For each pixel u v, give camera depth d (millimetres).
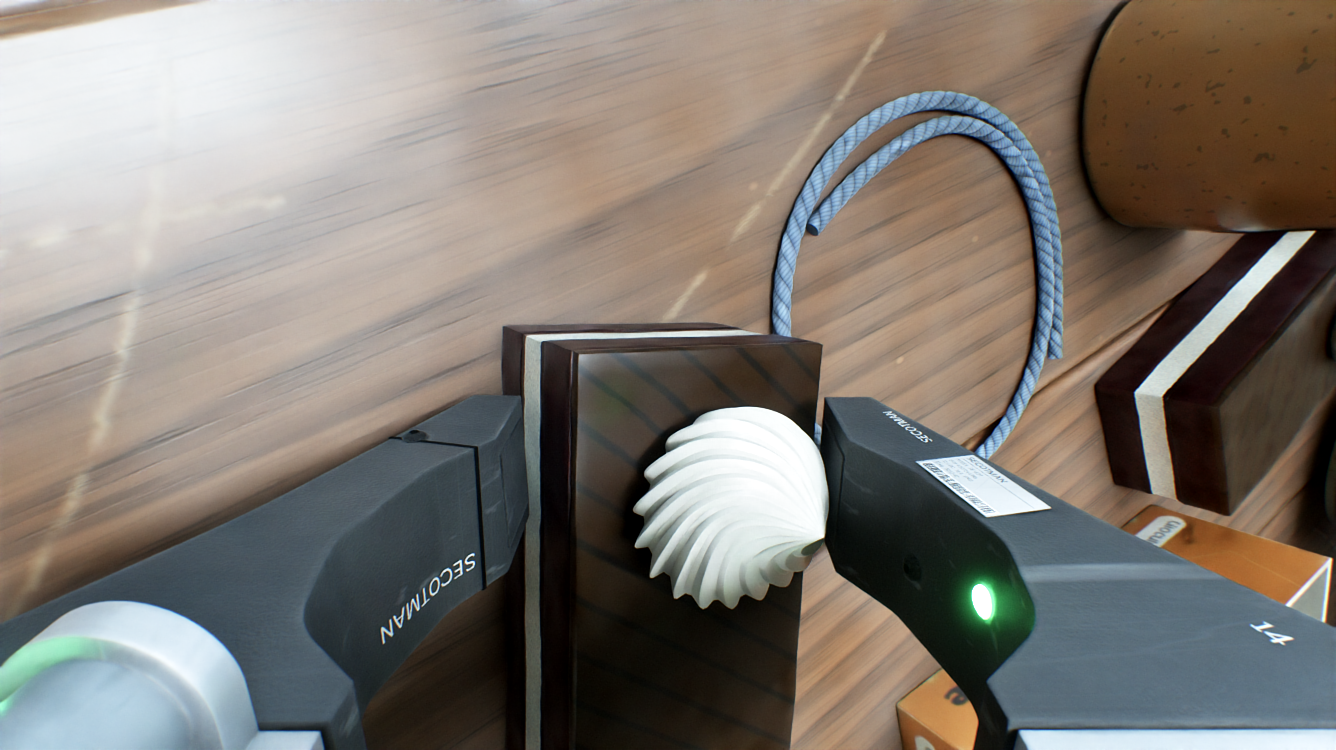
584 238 151
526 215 144
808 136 176
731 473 109
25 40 102
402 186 131
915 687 246
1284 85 180
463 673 157
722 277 171
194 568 78
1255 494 366
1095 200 243
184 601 72
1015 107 213
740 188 169
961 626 95
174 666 51
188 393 120
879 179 191
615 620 125
